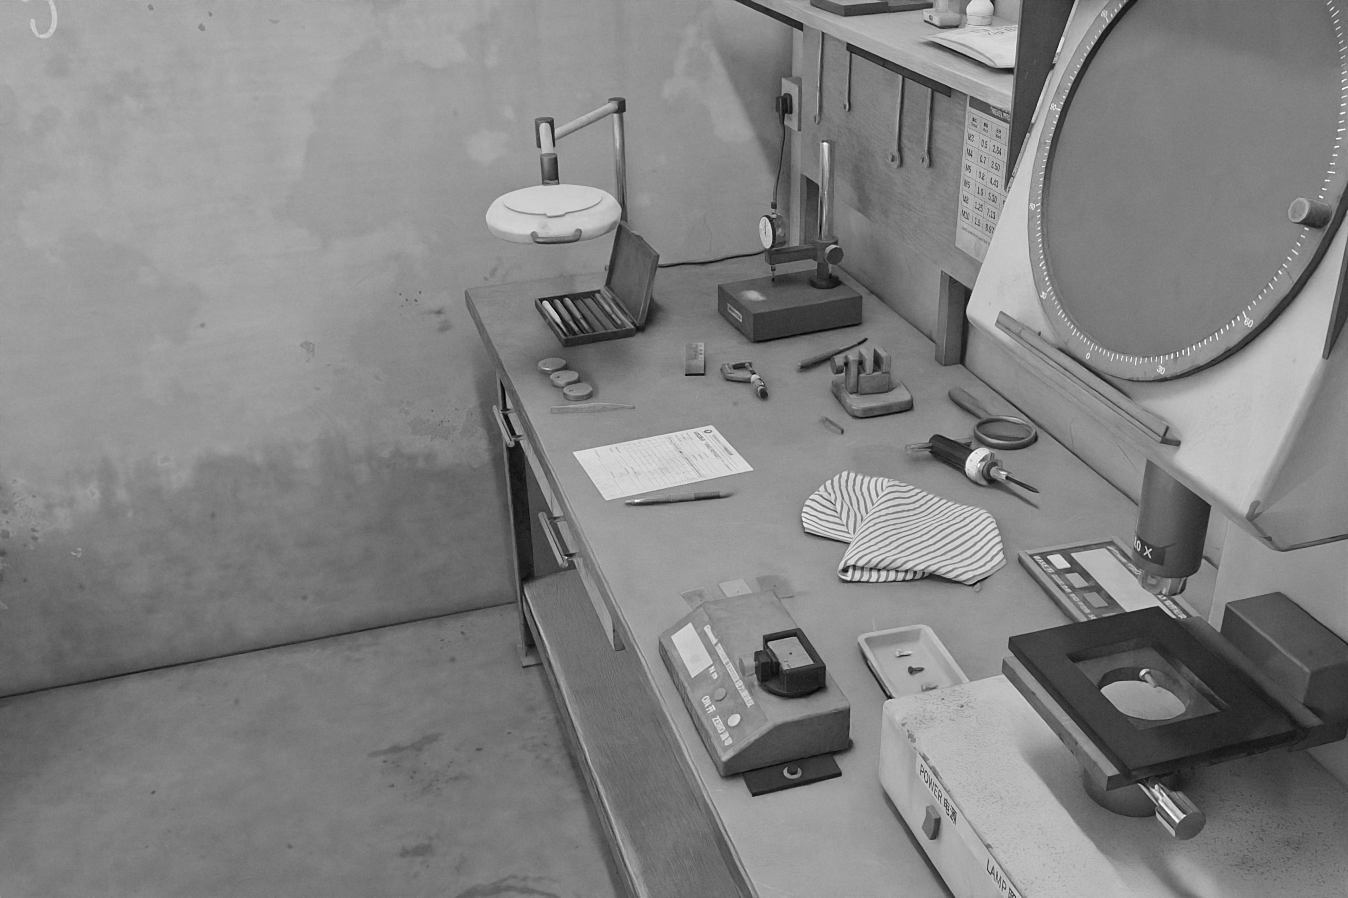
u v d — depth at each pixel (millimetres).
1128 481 1740
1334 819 1048
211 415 2596
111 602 2704
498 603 2974
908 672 1404
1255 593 1143
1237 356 774
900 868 1162
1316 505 764
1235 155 783
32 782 2490
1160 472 938
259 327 2548
